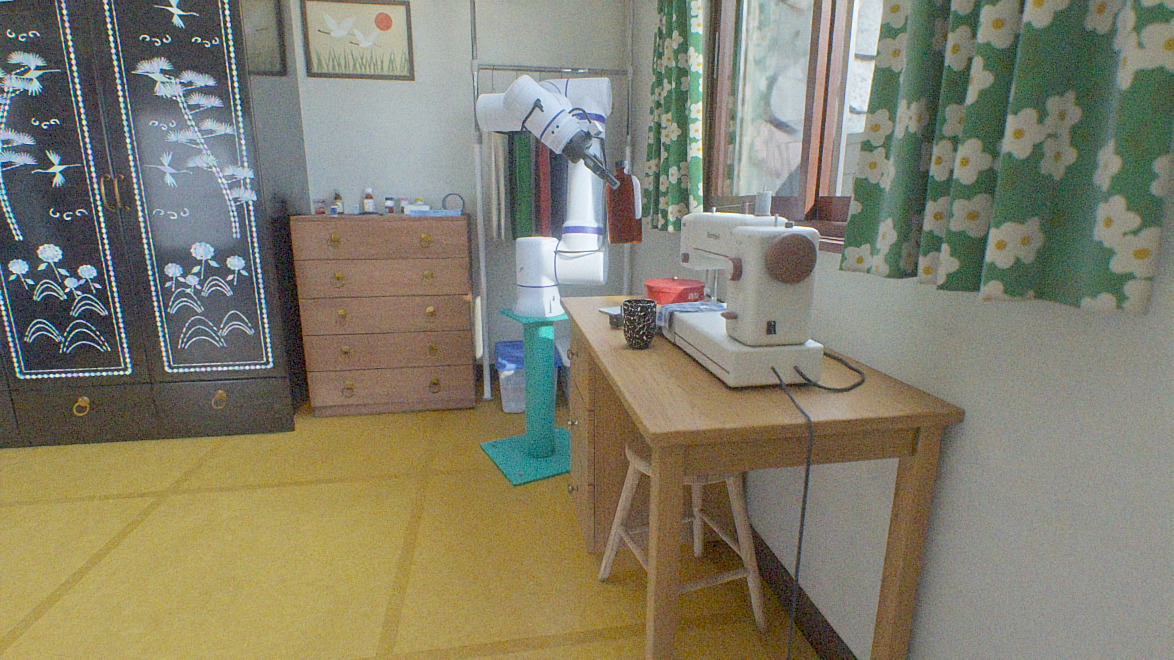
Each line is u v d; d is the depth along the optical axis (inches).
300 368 102.79
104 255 86.18
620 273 125.74
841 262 36.49
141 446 92.58
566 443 93.39
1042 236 26.29
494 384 124.06
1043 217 26.03
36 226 83.76
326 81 107.64
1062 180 25.78
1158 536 24.06
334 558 64.25
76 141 82.24
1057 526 28.54
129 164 84.07
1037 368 29.36
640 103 104.34
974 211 27.93
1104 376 26.07
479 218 106.19
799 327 36.58
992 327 31.97
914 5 30.35
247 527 70.14
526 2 110.51
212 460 87.86
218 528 69.87
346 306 100.08
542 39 112.51
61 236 84.61
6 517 71.77
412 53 108.54
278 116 96.05
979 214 27.94
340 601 57.41
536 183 111.48
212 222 87.76
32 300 85.84
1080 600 27.47
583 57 114.58
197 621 54.50
